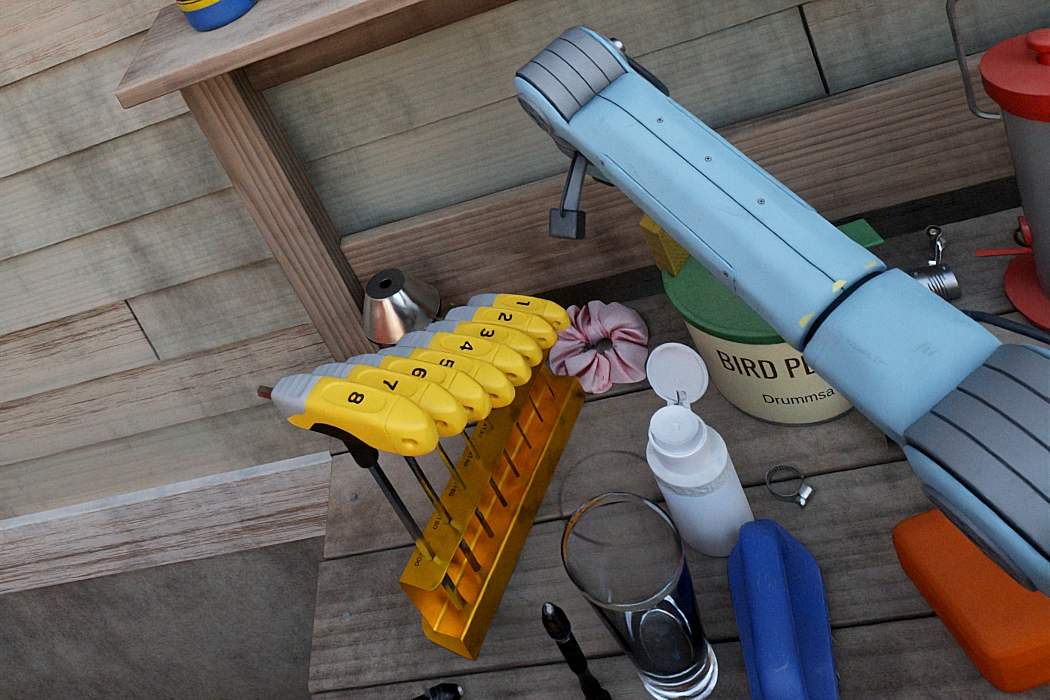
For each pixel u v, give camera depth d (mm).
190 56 827
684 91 995
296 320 1209
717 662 670
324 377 703
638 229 995
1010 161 900
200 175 1133
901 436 516
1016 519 440
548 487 846
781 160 935
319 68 967
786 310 579
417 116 1052
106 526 1421
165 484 1385
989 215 884
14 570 1504
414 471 743
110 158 1149
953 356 512
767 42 961
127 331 1268
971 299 820
